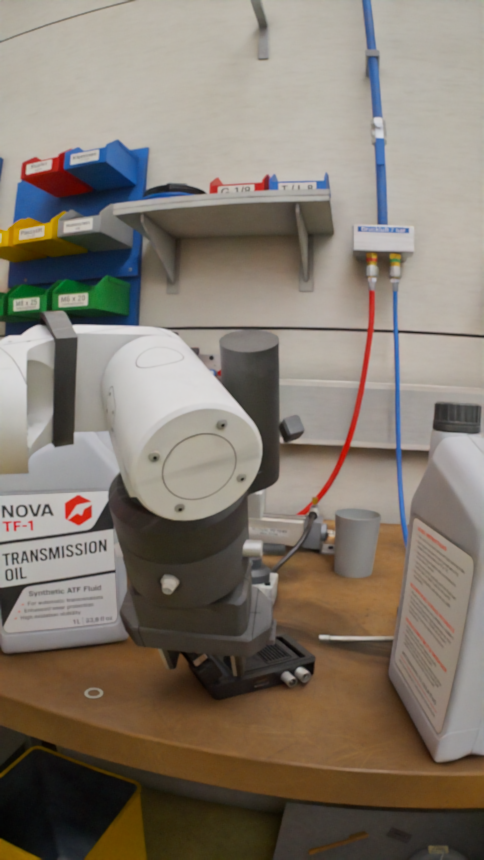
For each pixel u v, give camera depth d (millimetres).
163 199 883
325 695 409
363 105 954
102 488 471
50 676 418
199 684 427
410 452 1012
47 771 889
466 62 879
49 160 951
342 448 1046
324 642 508
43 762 888
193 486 238
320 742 342
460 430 367
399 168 955
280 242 1034
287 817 970
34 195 1145
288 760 322
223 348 274
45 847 875
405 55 913
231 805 1203
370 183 974
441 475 349
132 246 1093
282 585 678
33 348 249
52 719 366
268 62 991
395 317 918
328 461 1056
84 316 1109
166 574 295
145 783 1263
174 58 1043
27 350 242
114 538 481
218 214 913
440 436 378
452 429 370
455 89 897
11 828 778
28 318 1107
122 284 1058
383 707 386
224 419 225
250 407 284
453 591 316
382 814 956
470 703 295
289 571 734
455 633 305
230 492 248
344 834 902
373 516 741
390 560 781
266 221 946
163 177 1081
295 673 432
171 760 342
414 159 944
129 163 1027
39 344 253
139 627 362
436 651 332
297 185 834
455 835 849
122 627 492
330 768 312
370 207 980
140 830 802
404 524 861
